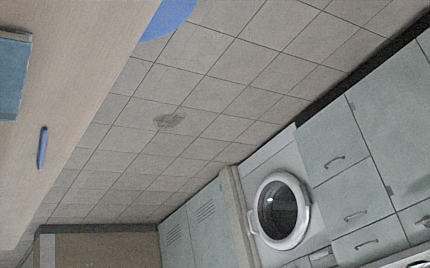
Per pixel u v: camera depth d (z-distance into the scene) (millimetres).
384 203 1716
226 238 2586
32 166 710
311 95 2119
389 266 1719
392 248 1662
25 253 3419
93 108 598
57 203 2665
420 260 1759
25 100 552
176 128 2133
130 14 458
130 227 3278
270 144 2441
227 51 1676
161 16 850
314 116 2100
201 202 2887
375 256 1721
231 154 2550
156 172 2557
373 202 1759
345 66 1949
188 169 2617
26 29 447
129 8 450
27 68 475
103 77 542
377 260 1693
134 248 3210
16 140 630
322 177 2007
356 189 1837
